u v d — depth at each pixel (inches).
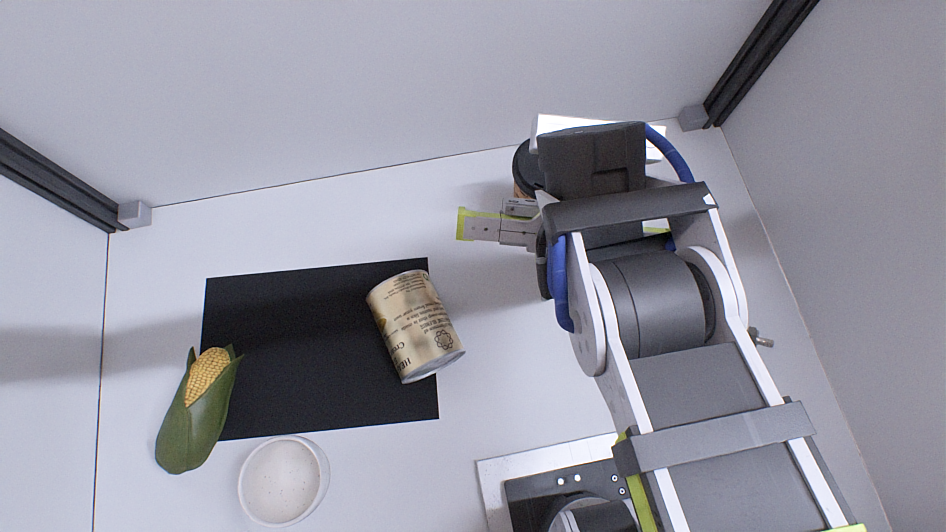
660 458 7.14
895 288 19.02
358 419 22.97
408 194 26.90
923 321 18.11
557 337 24.23
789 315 24.55
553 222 8.66
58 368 21.30
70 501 20.60
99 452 22.53
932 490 18.98
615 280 8.61
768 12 21.37
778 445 7.31
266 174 25.91
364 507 21.73
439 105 23.38
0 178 20.12
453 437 22.70
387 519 21.57
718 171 27.30
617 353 8.16
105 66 17.59
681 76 24.93
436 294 22.82
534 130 12.99
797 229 23.72
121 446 22.62
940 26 15.64
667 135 28.10
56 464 20.27
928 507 19.29
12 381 18.98
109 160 22.40
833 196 21.20
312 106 21.72
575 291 9.26
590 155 10.07
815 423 22.82
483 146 27.48
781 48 22.43
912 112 17.08
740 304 8.47
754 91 24.91
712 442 7.23
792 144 23.01
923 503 19.48
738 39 23.06
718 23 21.77
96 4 15.36
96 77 17.96
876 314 20.11
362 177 27.27
